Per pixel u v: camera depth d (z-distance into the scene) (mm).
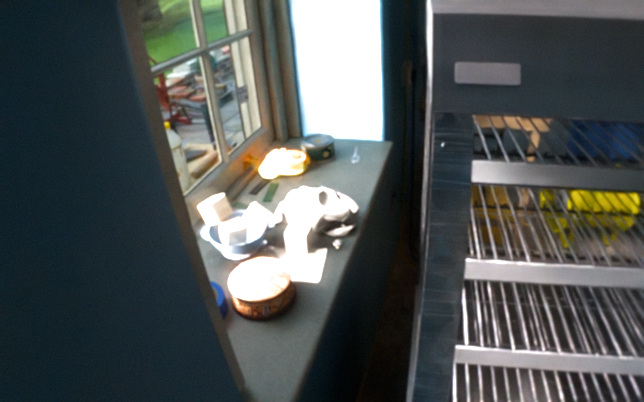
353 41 1223
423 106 1763
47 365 209
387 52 1276
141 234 286
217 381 410
